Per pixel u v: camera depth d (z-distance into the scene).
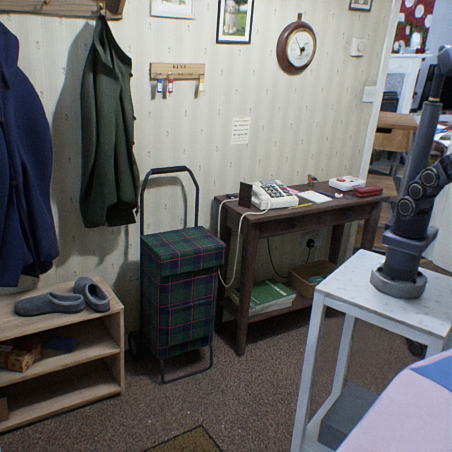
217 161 2.465
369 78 2.778
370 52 2.713
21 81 1.820
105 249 2.325
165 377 2.415
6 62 1.760
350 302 1.520
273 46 2.390
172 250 2.150
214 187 2.512
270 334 2.795
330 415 1.815
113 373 2.334
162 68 2.133
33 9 1.808
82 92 1.909
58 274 2.251
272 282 2.795
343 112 2.772
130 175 2.067
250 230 2.307
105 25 1.923
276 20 2.348
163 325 2.257
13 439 2.034
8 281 1.944
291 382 2.444
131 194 2.086
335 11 2.499
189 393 2.326
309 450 1.811
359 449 0.986
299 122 2.639
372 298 1.539
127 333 2.555
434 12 7.648
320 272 3.030
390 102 7.170
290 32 2.374
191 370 2.473
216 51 2.248
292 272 2.839
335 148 2.842
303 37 2.418
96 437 2.064
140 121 2.184
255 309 2.562
